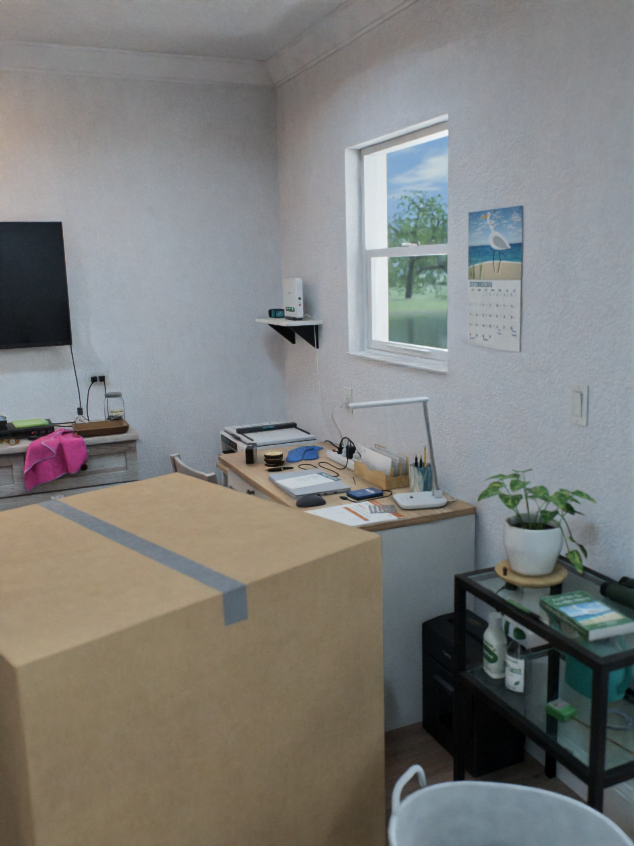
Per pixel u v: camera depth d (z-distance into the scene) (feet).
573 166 6.944
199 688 5.201
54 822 4.590
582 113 6.782
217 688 5.306
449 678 8.162
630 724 6.264
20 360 12.167
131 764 4.907
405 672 8.781
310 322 12.165
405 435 10.208
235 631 5.354
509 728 8.022
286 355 13.849
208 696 5.261
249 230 13.307
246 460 10.973
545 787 7.792
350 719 6.278
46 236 11.707
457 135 8.495
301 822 6.030
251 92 12.949
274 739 5.728
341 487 9.465
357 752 6.387
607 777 5.684
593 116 6.669
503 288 8.000
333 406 12.212
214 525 6.636
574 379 7.203
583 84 6.737
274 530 6.467
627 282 6.507
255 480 10.122
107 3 9.755
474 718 7.822
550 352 7.467
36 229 11.636
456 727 7.342
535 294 7.582
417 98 9.148
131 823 4.960
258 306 13.586
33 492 11.101
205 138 12.767
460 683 7.243
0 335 11.668
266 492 9.711
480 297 8.377
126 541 6.279
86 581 5.496
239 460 11.215
